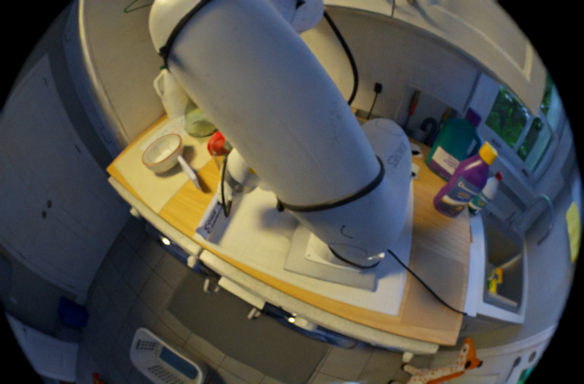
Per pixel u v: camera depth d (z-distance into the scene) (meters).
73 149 0.799
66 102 0.527
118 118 0.580
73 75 0.413
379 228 0.113
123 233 1.590
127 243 1.527
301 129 0.078
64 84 0.408
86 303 1.088
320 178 0.094
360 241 0.123
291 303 0.393
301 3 0.077
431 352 0.277
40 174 0.504
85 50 0.209
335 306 0.348
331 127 0.077
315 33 0.536
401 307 0.329
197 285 1.337
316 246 0.370
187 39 0.054
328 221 0.116
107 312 1.100
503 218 0.542
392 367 0.908
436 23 0.110
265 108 0.075
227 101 0.077
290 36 0.056
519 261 0.408
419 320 0.304
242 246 0.426
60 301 0.715
